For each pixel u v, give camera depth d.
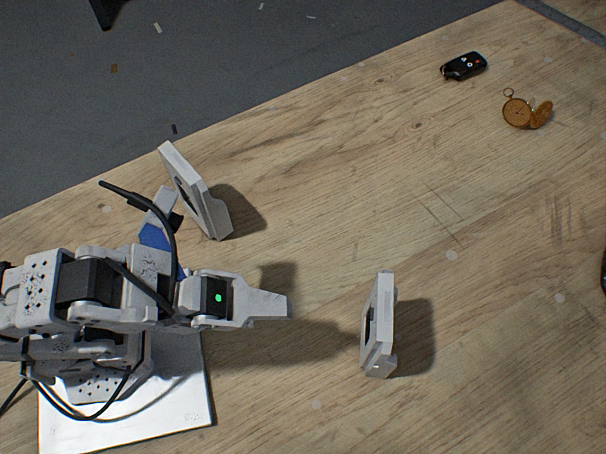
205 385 0.502
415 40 0.745
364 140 0.658
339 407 0.500
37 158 1.639
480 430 0.486
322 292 0.558
